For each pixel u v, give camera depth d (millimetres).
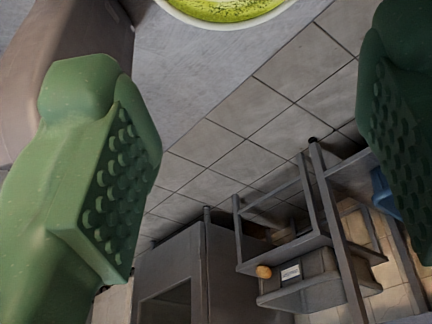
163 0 164
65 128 73
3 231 60
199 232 2081
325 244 1672
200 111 321
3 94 146
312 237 1613
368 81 70
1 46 261
